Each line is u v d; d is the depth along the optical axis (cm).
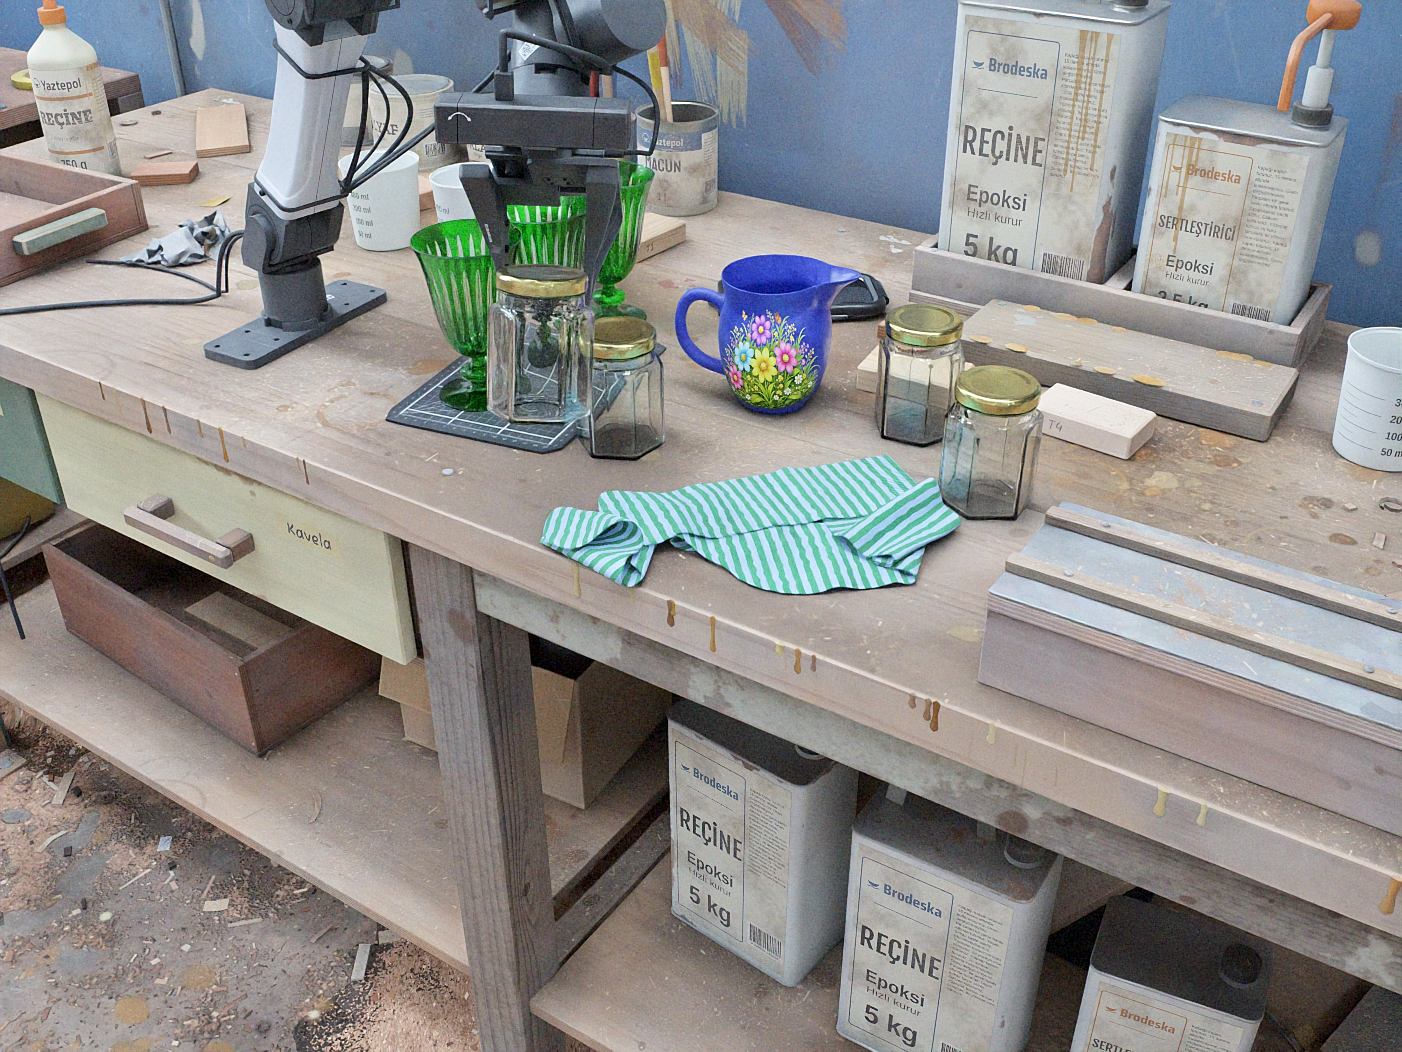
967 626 95.5
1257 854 80.2
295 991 173.4
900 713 91.1
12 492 238.7
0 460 152.3
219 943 179.9
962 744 89.2
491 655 121.0
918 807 128.7
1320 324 133.3
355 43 116.3
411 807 170.3
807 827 135.0
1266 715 79.3
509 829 132.0
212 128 196.5
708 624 97.5
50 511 246.4
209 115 202.3
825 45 162.1
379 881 159.9
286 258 130.8
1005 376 105.3
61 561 191.3
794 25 163.2
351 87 187.7
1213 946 124.3
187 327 139.8
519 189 98.0
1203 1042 120.8
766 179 175.2
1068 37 124.1
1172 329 129.6
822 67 163.6
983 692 89.4
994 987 125.5
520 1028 146.1
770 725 103.0
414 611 126.0
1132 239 139.2
